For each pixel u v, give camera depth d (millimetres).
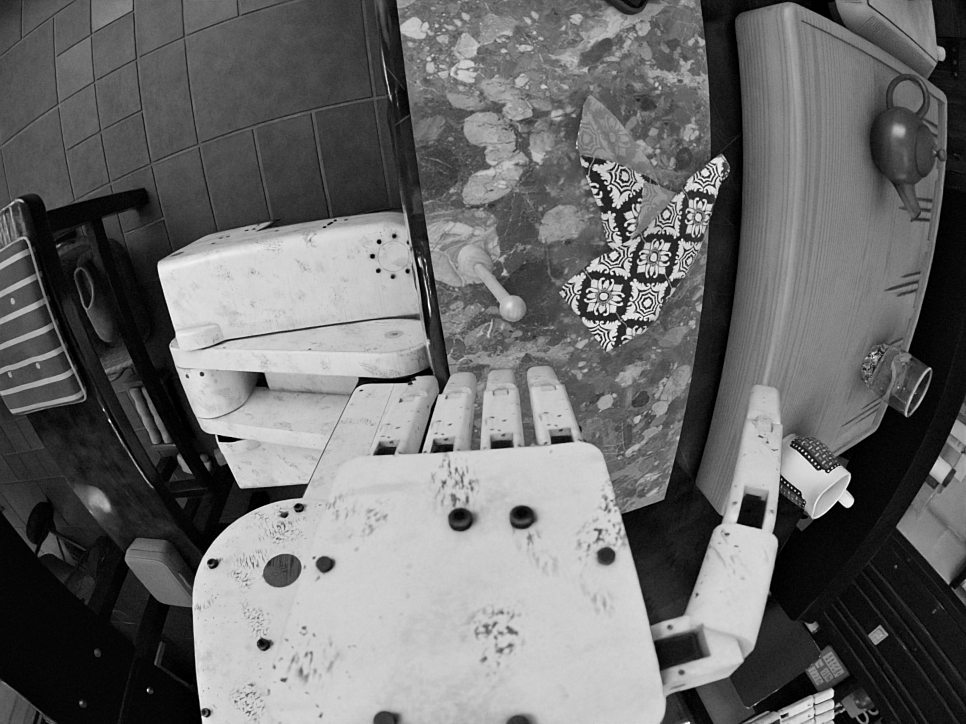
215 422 679
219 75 671
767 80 215
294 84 734
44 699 278
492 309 302
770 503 90
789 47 180
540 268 294
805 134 212
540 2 201
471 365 321
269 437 672
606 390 361
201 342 588
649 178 261
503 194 264
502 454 116
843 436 429
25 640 311
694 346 360
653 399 379
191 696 718
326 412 703
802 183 231
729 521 92
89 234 607
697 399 399
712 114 260
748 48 216
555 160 258
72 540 1067
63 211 461
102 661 486
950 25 332
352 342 594
